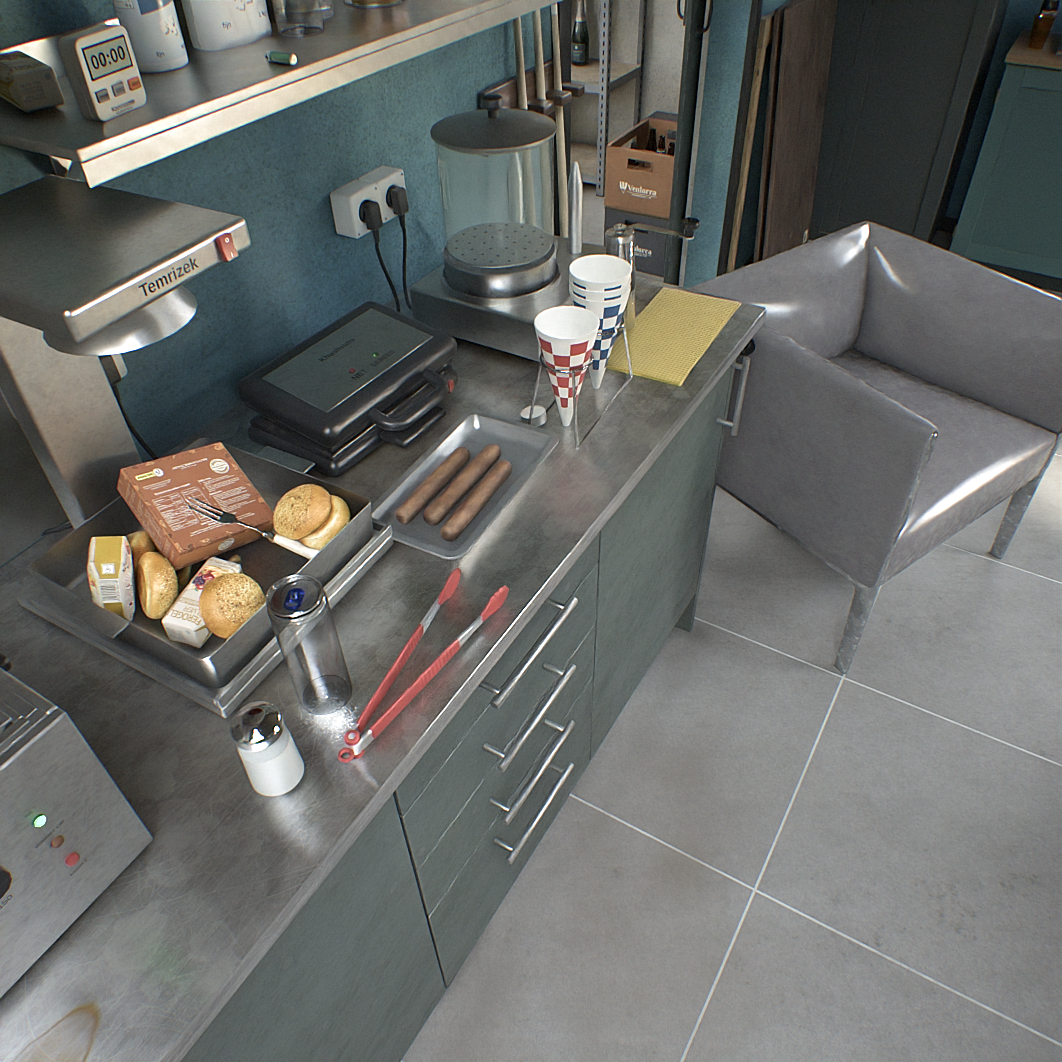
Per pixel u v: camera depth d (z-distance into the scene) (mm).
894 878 1649
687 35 2668
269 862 769
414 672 926
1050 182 3129
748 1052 1432
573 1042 1451
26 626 988
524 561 1048
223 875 760
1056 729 1887
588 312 1164
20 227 756
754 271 1998
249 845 781
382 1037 1191
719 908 1616
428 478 1128
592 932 1589
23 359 861
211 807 811
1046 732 1882
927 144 3264
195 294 1181
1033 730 1887
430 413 1225
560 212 1920
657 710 1956
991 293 1941
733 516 2440
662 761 1857
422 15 1079
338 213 1351
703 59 2761
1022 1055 1412
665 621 1842
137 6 863
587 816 1765
